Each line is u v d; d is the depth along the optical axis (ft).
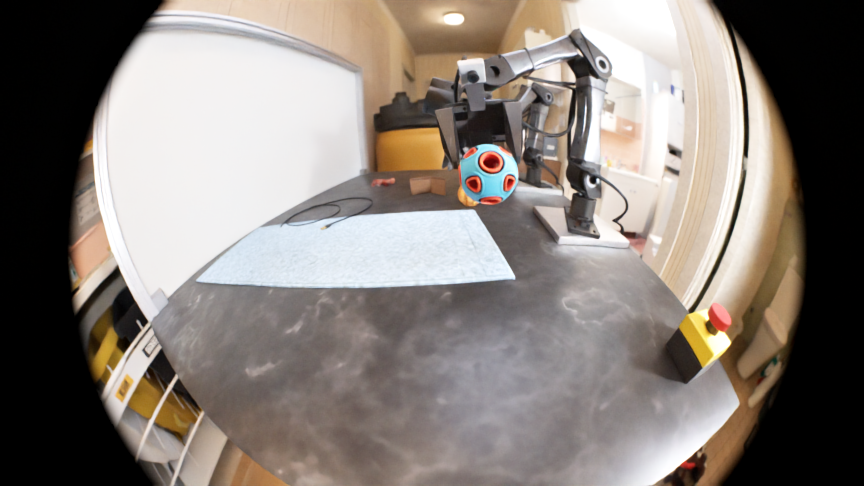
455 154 0.804
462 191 1.830
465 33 6.318
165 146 0.506
